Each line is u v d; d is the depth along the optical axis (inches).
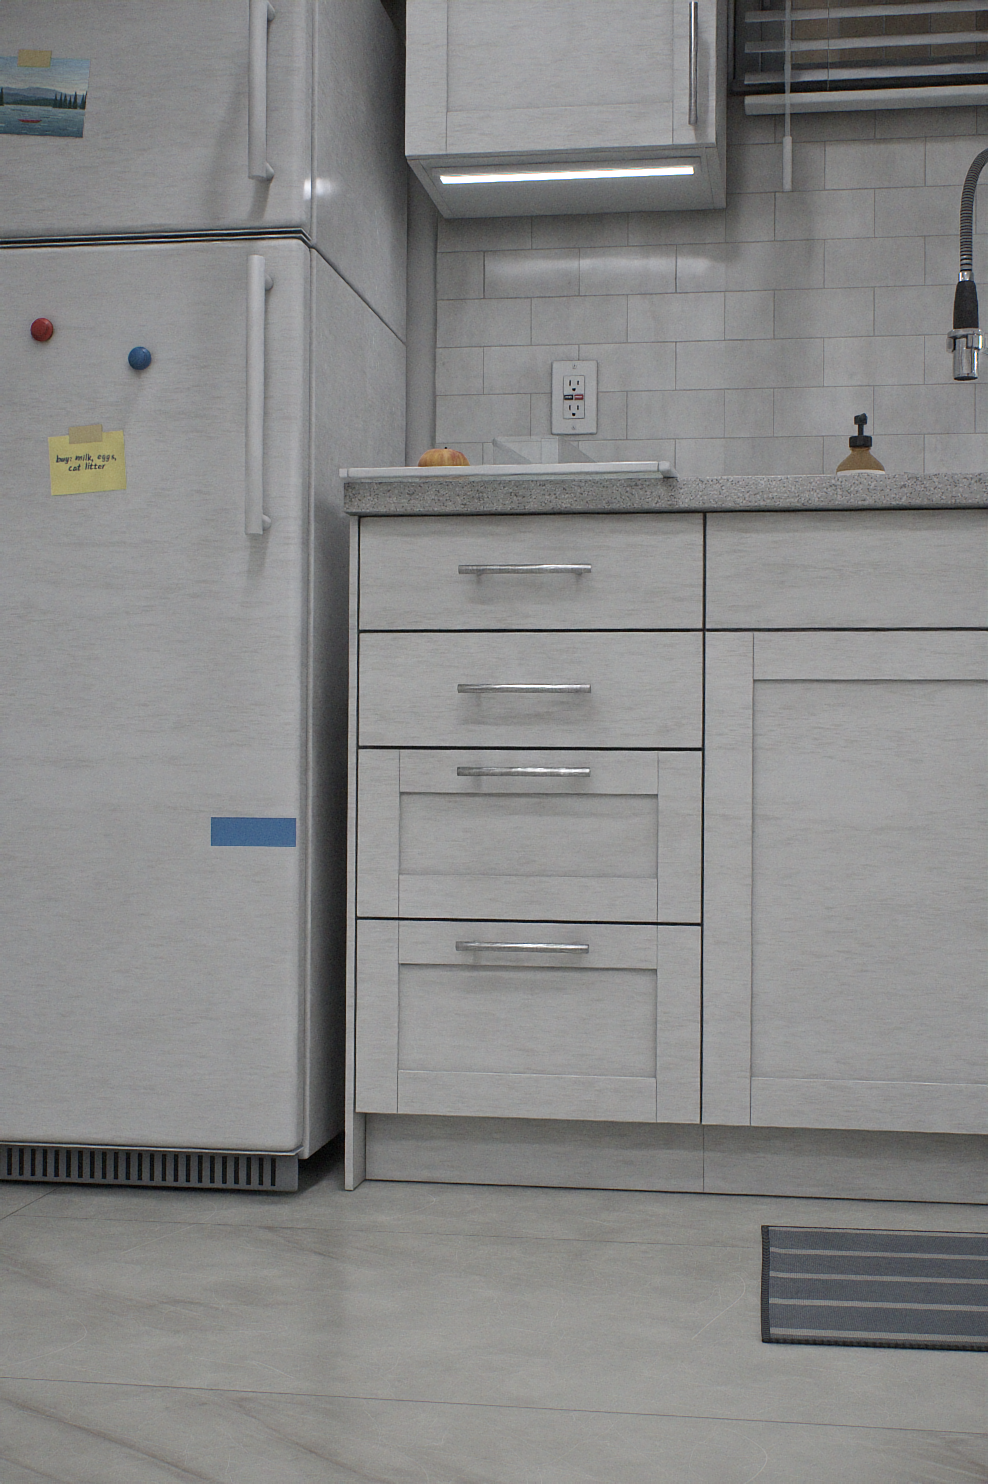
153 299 98.76
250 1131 97.49
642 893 98.58
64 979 99.06
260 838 97.57
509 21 111.24
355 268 109.18
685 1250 88.85
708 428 121.58
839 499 95.94
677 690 98.42
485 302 123.83
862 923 97.20
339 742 106.04
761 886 97.98
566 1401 67.45
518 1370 70.90
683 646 98.40
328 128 102.87
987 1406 67.24
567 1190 101.39
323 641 102.40
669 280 122.06
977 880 96.37
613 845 99.14
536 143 110.61
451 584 100.25
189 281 98.48
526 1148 102.10
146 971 98.41
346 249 107.02
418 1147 102.98
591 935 98.95
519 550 99.73
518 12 111.17
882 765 97.14
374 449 114.22
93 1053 98.78
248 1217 94.77
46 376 99.58
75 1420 65.12
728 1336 75.36
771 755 97.98
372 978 100.65
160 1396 67.67
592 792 99.03
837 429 120.37
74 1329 75.67
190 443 98.38
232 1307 78.92
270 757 97.55
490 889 99.77
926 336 119.61
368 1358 72.21
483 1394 68.14
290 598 97.52
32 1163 101.17
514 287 123.55
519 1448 62.74
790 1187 100.00
